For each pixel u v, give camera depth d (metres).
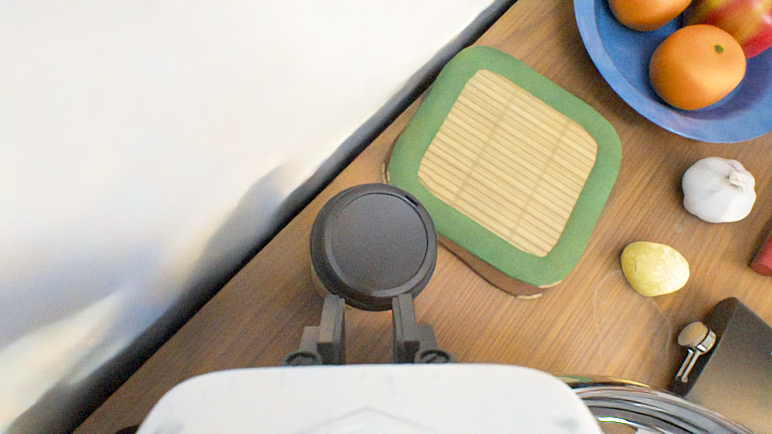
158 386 0.339
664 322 0.417
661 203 0.443
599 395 0.219
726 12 0.434
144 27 0.121
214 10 0.138
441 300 0.388
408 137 0.404
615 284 0.417
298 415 0.120
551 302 0.403
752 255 0.447
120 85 0.130
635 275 0.409
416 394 0.127
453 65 0.427
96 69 0.118
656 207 0.441
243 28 0.156
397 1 0.254
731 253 0.444
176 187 0.208
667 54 0.431
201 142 0.194
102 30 0.111
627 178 0.443
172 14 0.125
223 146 0.215
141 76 0.134
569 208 0.416
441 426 0.116
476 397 0.126
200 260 0.329
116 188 0.168
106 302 0.246
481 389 0.129
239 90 0.186
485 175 0.409
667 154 0.457
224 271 0.419
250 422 0.118
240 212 0.318
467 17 0.432
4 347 0.193
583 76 0.460
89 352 0.286
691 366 0.393
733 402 0.385
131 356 0.381
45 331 0.213
